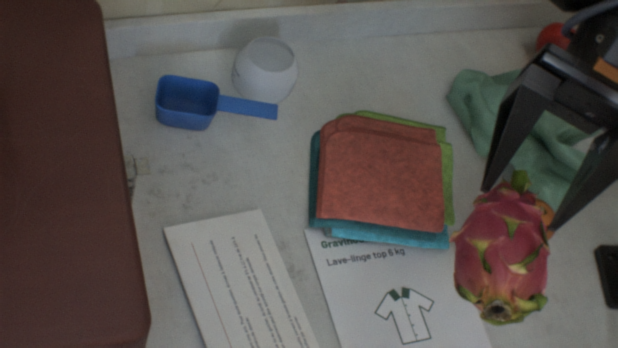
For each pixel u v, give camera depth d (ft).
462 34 3.222
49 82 1.984
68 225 1.790
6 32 2.034
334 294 2.433
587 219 2.863
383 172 2.598
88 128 1.940
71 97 1.976
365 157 2.612
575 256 2.757
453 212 2.650
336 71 2.937
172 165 2.547
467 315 2.509
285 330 2.327
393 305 2.463
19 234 1.747
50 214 1.793
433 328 2.454
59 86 1.985
